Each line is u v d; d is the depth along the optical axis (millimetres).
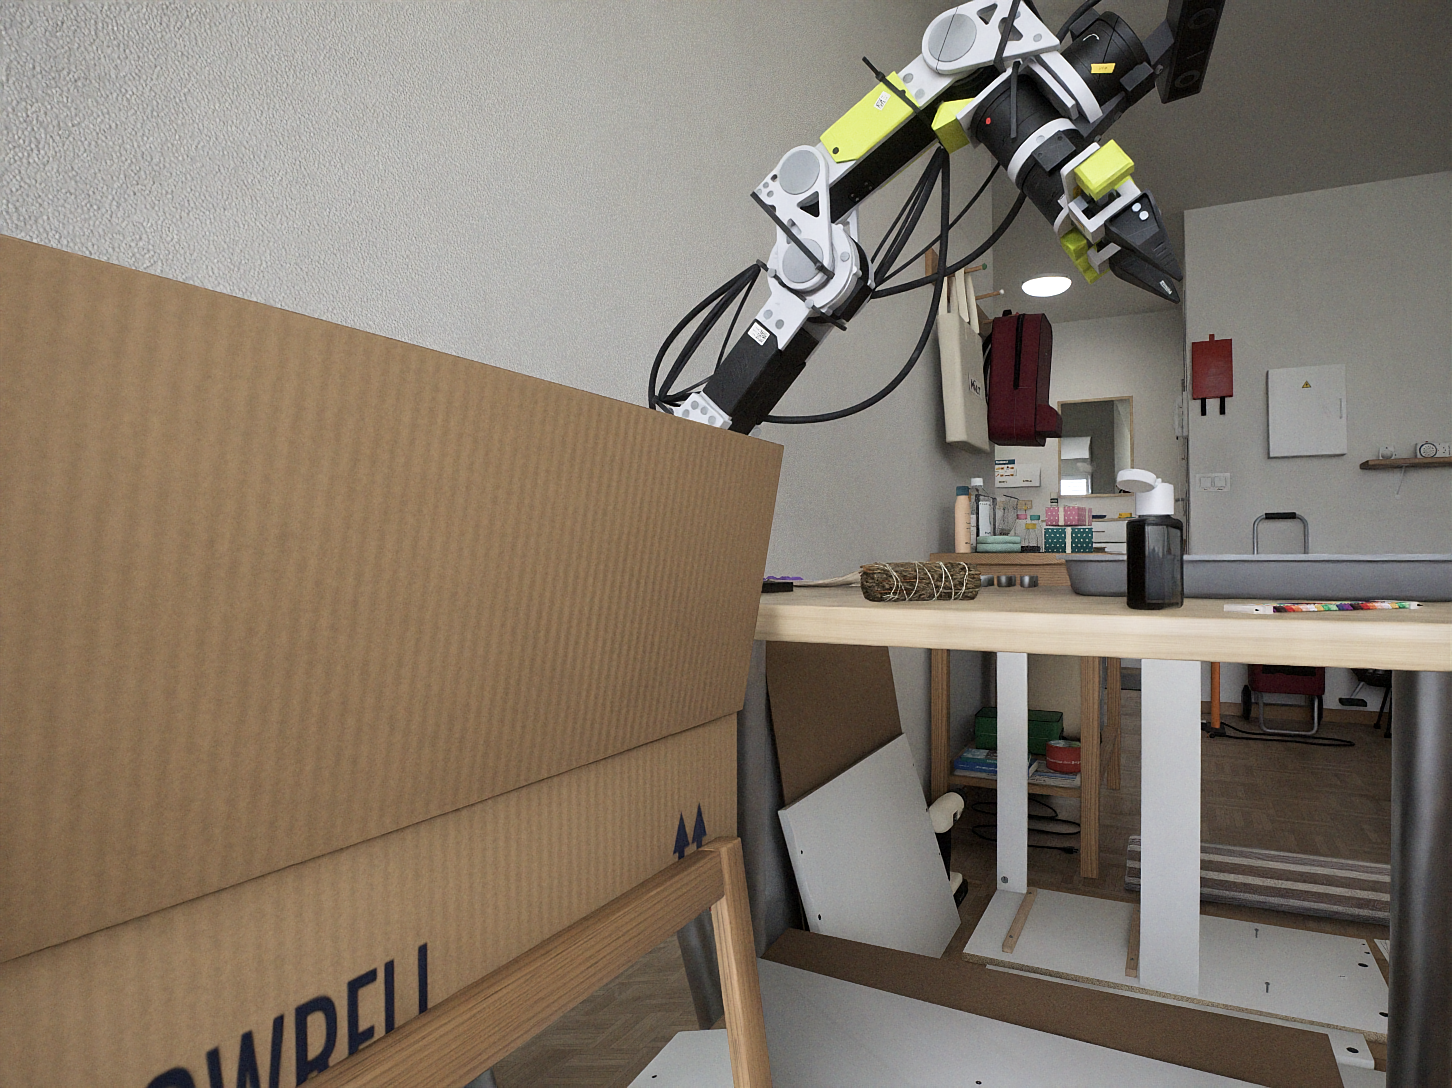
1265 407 3875
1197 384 3970
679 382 1110
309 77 633
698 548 426
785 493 1405
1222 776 2832
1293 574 629
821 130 1565
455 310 766
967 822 2371
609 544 359
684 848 451
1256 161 3516
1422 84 2890
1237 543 3922
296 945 251
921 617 541
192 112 555
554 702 344
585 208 936
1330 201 3759
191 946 224
